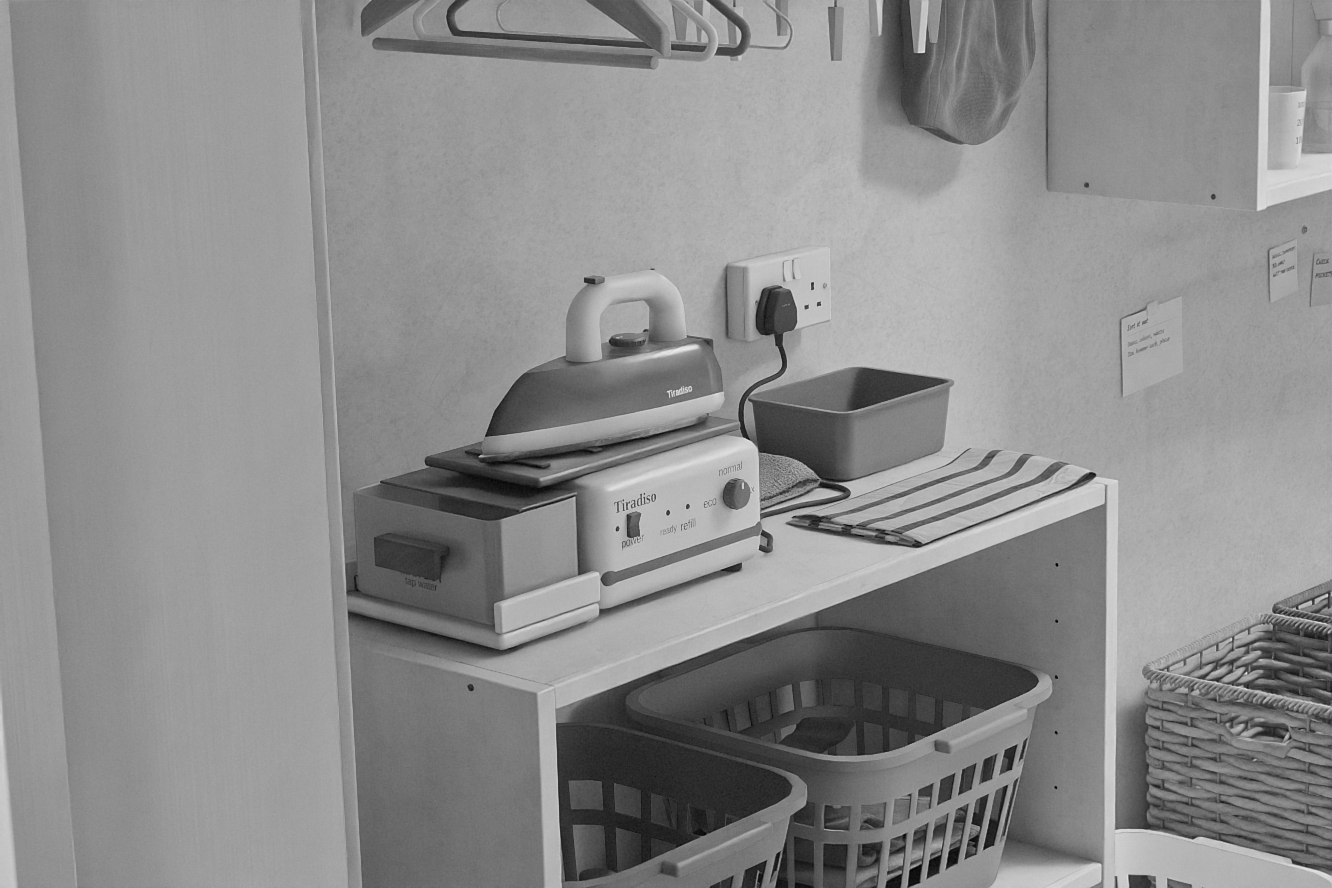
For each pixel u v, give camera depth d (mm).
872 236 3446
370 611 2715
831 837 3001
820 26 3322
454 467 2735
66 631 1303
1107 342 3862
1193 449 4064
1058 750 3265
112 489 1312
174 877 1370
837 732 3271
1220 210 4032
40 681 1281
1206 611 4151
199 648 1362
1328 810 3810
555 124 3021
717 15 3187
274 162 1357
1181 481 4051
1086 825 3259
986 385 3665
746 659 3312
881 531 2954
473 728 2577
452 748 2600
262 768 1402
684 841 3005
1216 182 3539
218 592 1367
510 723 2544
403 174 2869
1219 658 4106
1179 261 3969
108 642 1322
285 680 1406
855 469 3189
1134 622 4008
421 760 2631
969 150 3568
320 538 1410
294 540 1398
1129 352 3900
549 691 2526
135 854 1350
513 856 2575
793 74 3298
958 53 3414
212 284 1339
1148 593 4025
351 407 2859
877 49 3406
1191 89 3537
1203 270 4019
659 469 2747
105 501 1309
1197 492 4088
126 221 1297
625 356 2803
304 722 1419
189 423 1340
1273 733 4214
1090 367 3839
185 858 1373
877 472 3230
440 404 2950
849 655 3375
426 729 2619
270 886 1416
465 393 2974
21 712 1275
